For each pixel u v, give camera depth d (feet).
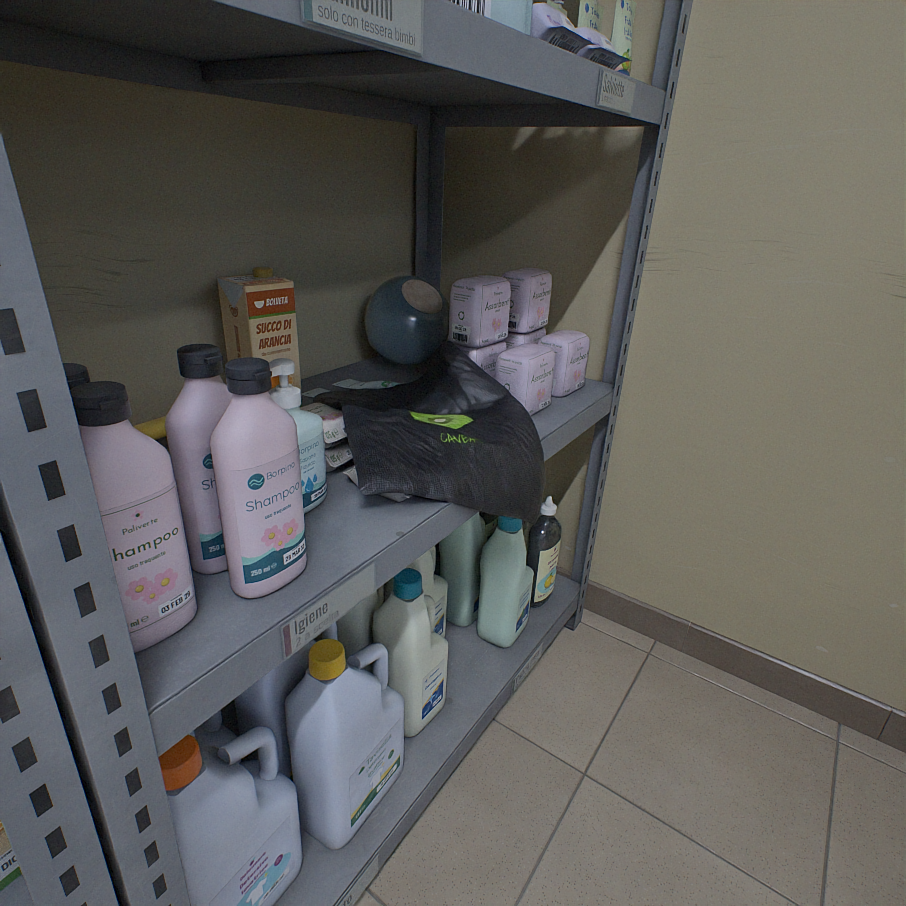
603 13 3.085
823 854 2.889
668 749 3.350
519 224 3.716
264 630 1.541
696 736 3.438
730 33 2.817
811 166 2.804
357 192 3.384
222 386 1.585
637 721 3.509
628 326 3.279
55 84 2.109
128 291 2.493
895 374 2.882
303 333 3.338
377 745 2.465
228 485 1.478
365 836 2.525
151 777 1.347
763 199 2.950
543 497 4.304
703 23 2.863
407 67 1.909
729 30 2.816
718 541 3.658
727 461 3.466
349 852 2.466
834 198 2.794
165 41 2.051
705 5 2.838
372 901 2.605
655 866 2.791
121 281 2.460
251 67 2.279
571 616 4.266
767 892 2.722
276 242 3.025
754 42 2.778
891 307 2.807
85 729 1.174
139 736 1.286
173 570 1.446
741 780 3.206
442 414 2.817
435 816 2.945
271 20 1.639
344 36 1.232
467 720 3.065
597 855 2.820
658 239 3.282
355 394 2.846
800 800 3.126
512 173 3.635
